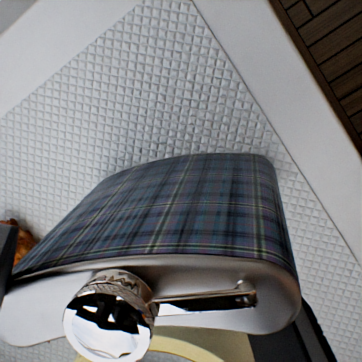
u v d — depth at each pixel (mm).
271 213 125
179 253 101
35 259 121
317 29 922
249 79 178
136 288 95
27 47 190
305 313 113
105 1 177
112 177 194
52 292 109
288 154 185
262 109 182
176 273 100
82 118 197
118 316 91
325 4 902
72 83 191
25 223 224
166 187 150
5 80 198
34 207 219
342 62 937
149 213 128
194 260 99
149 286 103
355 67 936
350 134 989
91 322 92
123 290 92
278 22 169
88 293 91
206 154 187
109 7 178
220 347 176
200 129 188
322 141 182
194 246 104
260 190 142
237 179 152
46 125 201
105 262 104
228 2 169
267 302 98
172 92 185
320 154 184
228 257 98
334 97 966
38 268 112
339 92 960
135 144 197
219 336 181
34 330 115
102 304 91
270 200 136
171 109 187
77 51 187
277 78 176
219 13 171
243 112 182
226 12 170
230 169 163
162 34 177
